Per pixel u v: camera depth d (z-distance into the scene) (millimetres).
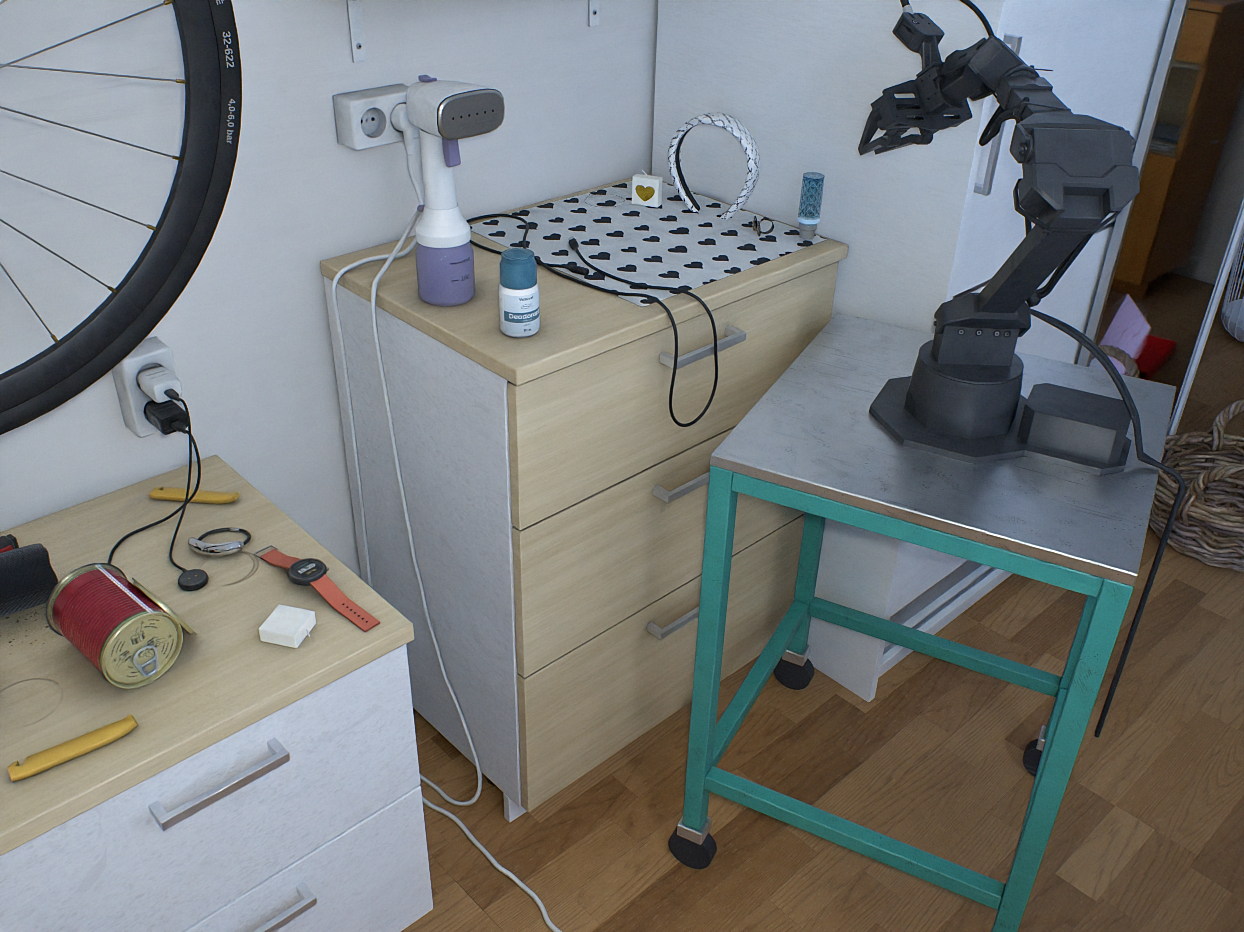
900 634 1831
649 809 1764
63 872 1057
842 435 1336
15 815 1005
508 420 1327
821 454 1297
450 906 1605
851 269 1674
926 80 1346
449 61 1574
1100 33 1644
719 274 1522
